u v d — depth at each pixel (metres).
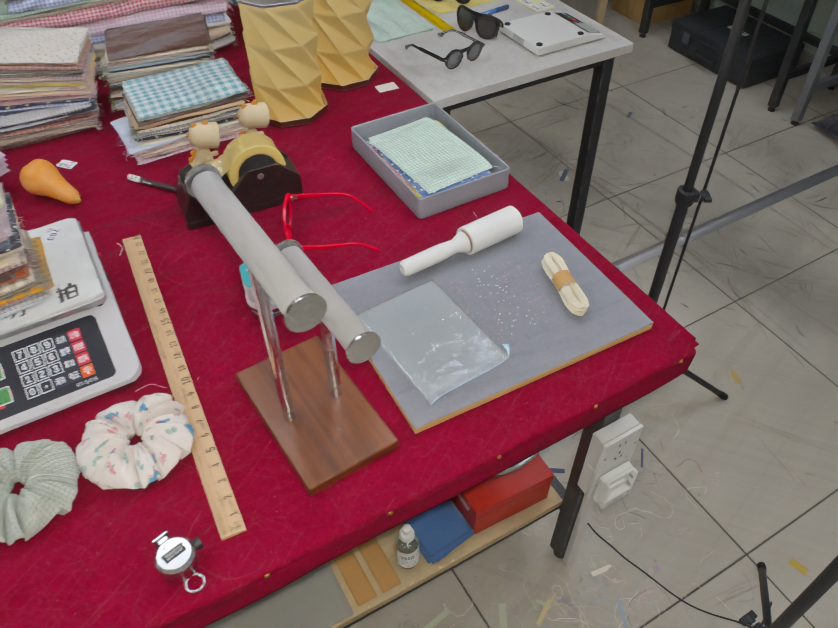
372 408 0.938
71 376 0.953
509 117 2.924
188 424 0.919
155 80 1.405
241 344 1.040
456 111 2.958
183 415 0.926
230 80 1.388
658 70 3.215
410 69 1.629
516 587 1.561
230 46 1.713
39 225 1.236
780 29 3.214
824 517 1.670
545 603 1.533
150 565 0.805
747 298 2.187
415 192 1.263
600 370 1.004
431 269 1.131
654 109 2.973
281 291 0.640
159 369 1.008
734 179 2.625
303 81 1.393
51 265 1.022
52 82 1.362
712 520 1.669
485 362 0.997
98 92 1.564
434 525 1.411
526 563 1.600
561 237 1.185
